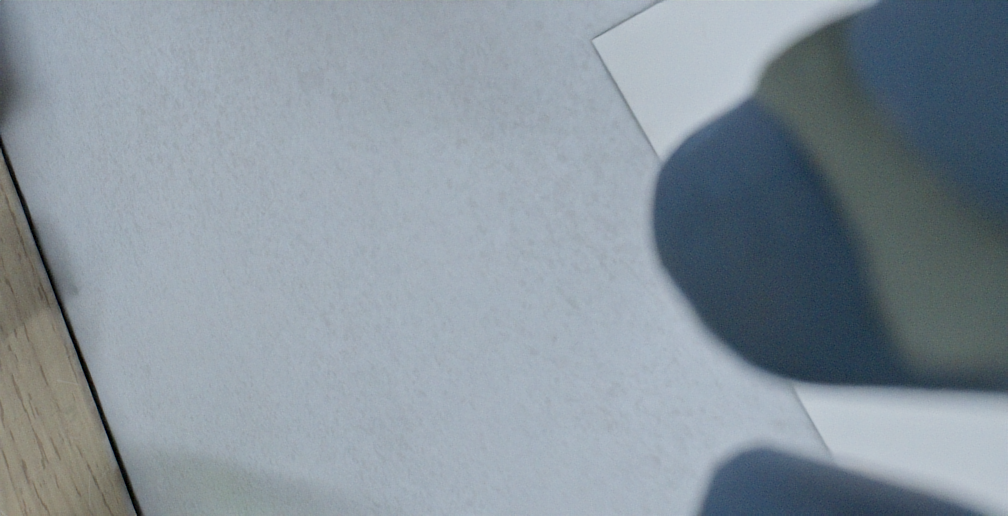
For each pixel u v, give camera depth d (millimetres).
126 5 175
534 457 118
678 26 89
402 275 130
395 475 141
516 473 121
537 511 119
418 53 119
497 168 113
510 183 112
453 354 125
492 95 111
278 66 142
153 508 212
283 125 145
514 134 110
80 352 227
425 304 128
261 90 147
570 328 109
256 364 165
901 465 82
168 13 164
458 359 125
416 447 135
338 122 134
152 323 193
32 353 211
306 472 160
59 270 227
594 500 112
